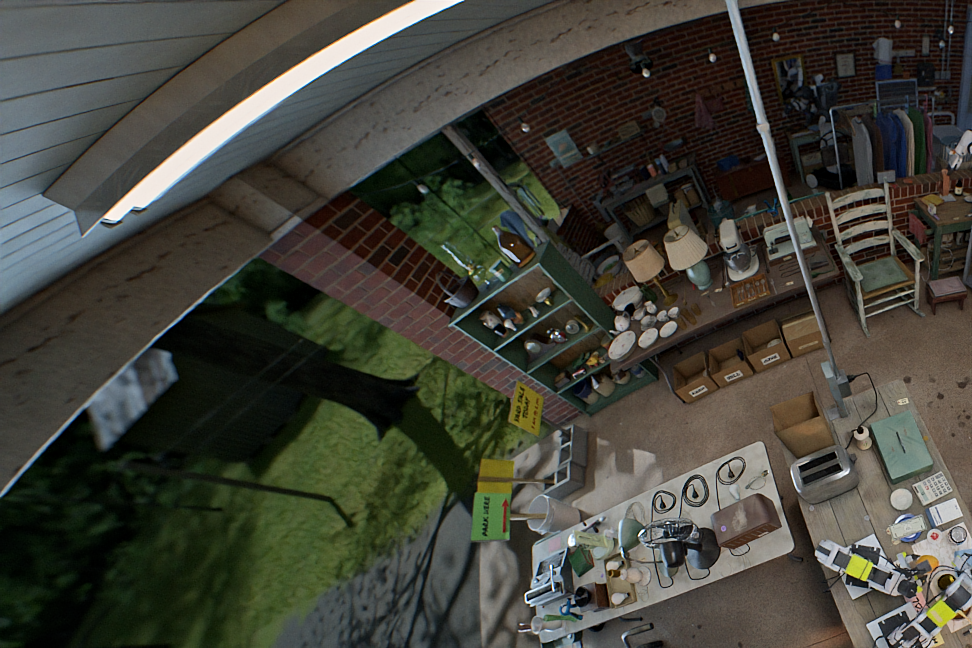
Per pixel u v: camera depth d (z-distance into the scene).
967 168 2.598
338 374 1.799
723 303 2.027
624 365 1.849
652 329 1.910
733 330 2.859
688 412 2.526
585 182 2.664
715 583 2.037
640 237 3.620
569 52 0.705
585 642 1.761
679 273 2.172
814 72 2.908
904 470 1.455
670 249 1.673
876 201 2.430
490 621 1.693
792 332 2.546
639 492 2.249
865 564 1.064
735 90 2.721
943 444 2.471
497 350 1.469
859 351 2.769
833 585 1.350
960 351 2.793
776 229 1.976
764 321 2.898
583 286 1.709
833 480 1.329
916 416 1.655
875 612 1.314
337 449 2.265
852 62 2.938
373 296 0.739
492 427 2.460
